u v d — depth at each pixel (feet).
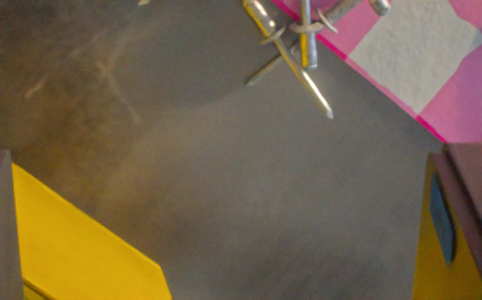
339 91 1.071
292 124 1.073
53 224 0.956
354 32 1.049
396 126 1.101
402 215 1.143
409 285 1.179
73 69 0.999
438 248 0.418
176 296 1.115
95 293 0.892
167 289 1.048
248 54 1.034
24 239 0.872
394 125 1.100
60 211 1.001
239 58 1.034
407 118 1.101
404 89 1.085
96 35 0.992
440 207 0.409
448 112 1.106
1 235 0.421
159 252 1.091
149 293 0.997
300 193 1.104
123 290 0.950
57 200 1.022
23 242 0.865
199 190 1.076
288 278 1.138
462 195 0.401
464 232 0.375
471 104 1.109
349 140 1.094
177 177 1.065
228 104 1.049
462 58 1.087
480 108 1.114
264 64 1.042
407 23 1.058
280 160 1.084
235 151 1.069
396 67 1.073
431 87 1.091
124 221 1.069
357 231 1.137
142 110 1.030
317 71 1.058
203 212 1.086
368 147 1.103
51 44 0.985
